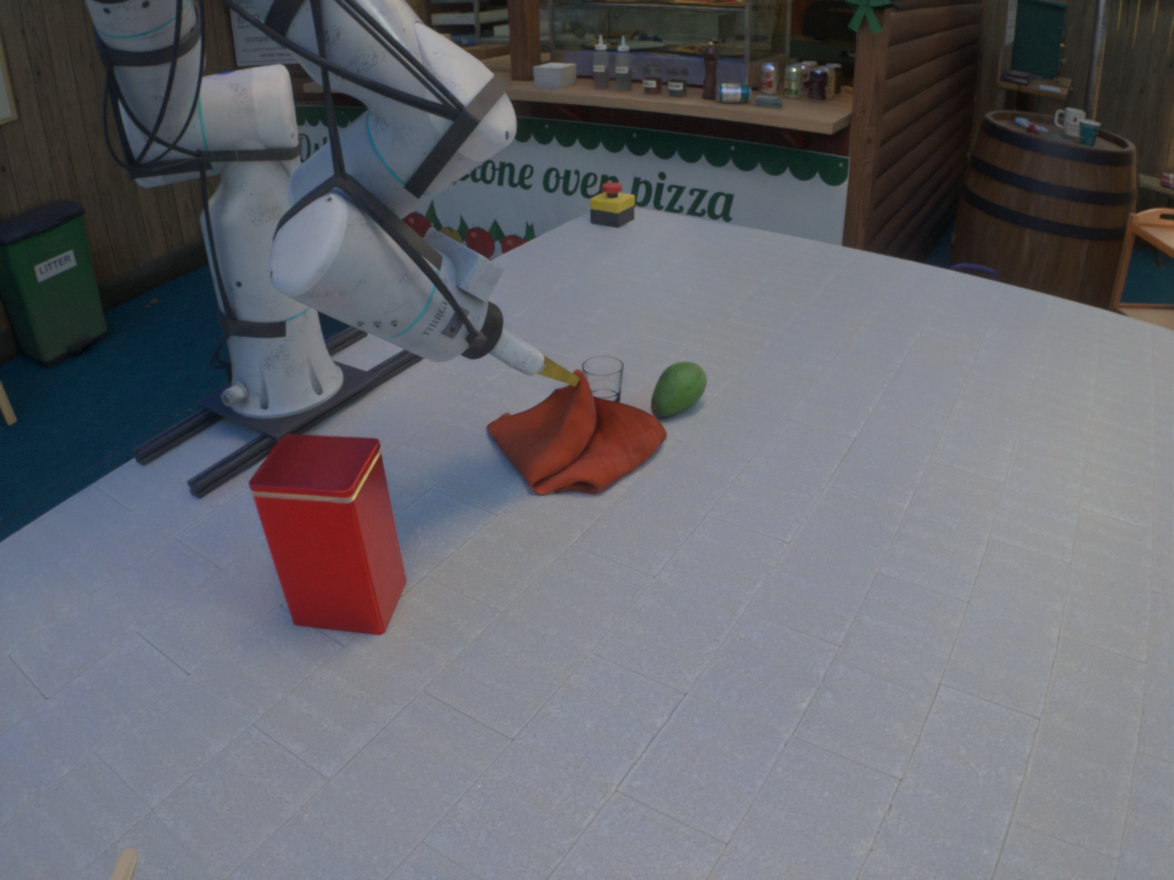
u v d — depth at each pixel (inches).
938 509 35.02
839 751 24.90
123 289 153.62
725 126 112.41
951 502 35.39
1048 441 39.24
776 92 111.54
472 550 33.75
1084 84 163.64
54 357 131.45
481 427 41.62
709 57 104.97
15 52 117.67
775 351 47.79
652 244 63.24
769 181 112.74
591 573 32.44
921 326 50.52
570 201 132.46
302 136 158.38
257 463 39.44
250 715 26.54
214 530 35.07
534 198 135.96
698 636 29.44
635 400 43.44
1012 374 45.17
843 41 160.05
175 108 31.52
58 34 123.32
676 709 26.71
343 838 22.68
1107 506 34.57
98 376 127.54
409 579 32.34
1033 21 146.78
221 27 152.62
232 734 25.82
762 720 26.15
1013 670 27.08
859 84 99.21
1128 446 38.63
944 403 42.55
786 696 26.94
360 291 26.95
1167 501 34.60
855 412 41.96
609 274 58.19
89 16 127.12
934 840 21.84
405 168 27.00
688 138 116.07
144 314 148.61
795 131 103.05
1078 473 36.83
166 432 40.68
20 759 24.17
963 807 22.67
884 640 28.80
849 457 38.57
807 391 43.85
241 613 30.72
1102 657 27.10
